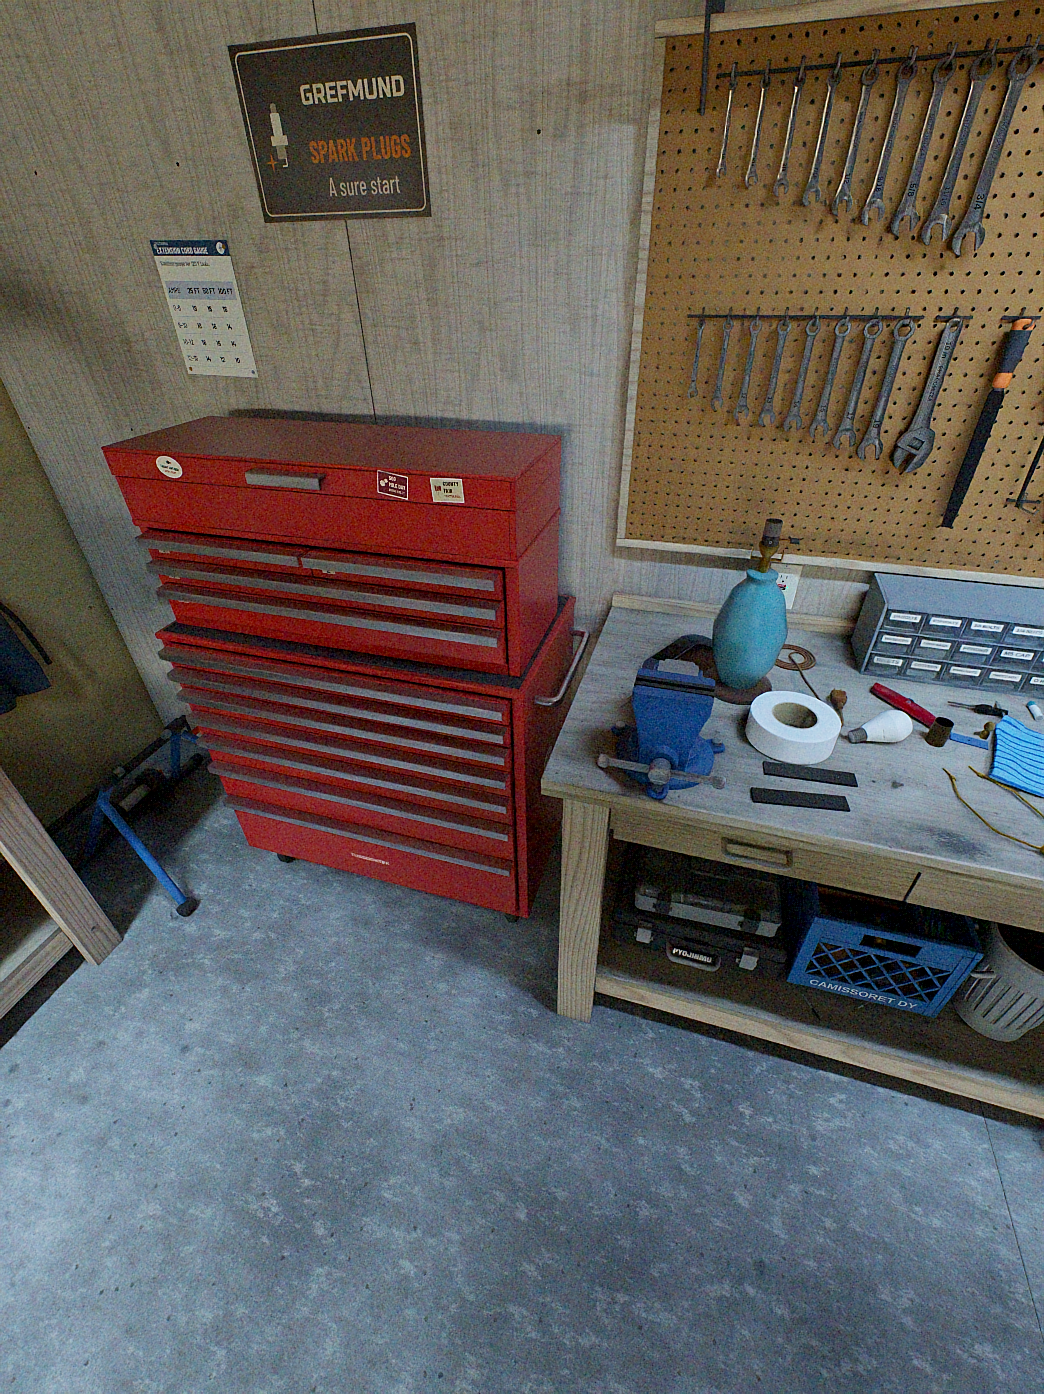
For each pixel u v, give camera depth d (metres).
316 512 1.190
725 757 1.100
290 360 1.486
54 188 1.419
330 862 1.814
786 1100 1.446
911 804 1.000
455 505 1.090
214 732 1.613
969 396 1.121
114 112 1.292
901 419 1.172
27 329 1.654
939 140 0.953
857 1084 1.472
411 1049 1.552
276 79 1.175
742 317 1.149
